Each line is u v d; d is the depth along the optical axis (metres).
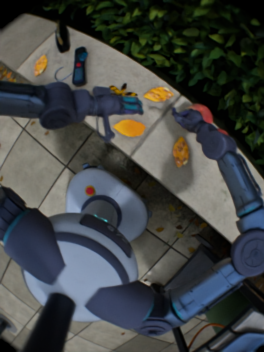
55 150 1.036
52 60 0.479
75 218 0.312
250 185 0.292
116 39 0.591
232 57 0.399
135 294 0.283
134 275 0.314
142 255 1.130
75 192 0.805
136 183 1.089
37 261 0.241
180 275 1.034
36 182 1.043
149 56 0.665
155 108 0.521
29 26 0.446
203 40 0.428
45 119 0.238
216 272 0.278
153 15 0.393
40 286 0.251
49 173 1.046
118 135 0.520
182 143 0.524
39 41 0.463
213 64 0.525
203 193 0.552
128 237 0.840
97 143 1.054
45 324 0.166
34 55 0.469
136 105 0.324
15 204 0.268
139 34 0.518
